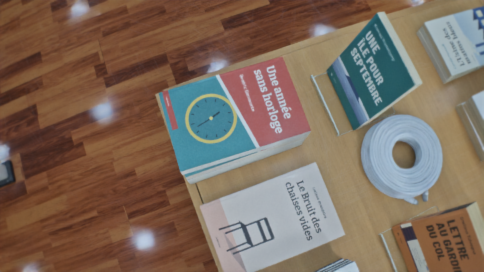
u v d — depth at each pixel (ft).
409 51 2.897
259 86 2.375
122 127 5.434
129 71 5.645
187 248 5.040
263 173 2.650
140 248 5.028
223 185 2.627
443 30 2.772
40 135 5.389
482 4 3.041
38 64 5.671
